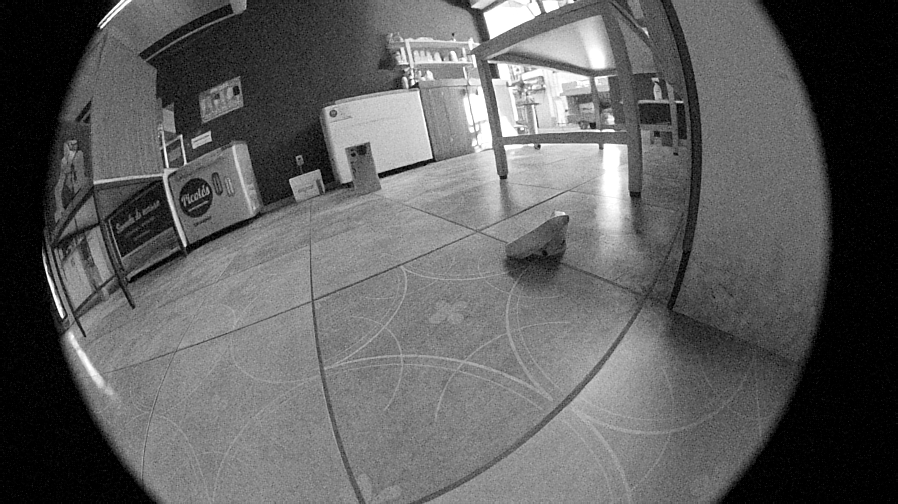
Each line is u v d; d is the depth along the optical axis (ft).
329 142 6.990
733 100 0.291
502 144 3.756
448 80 8.622
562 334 0.932
